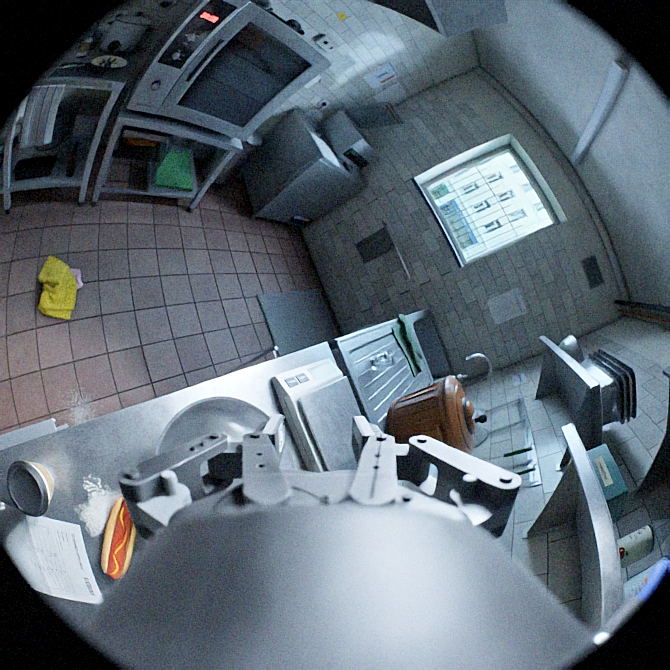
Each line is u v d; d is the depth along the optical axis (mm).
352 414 642
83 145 566
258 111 926
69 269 692
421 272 2034
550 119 961
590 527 206
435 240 1920
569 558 235
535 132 1210
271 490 53
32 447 116
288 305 2031
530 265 1558
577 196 1192
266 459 75
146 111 546
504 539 430
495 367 1838
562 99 650
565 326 1474
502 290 1717
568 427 398
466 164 1775
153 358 1043
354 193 2154
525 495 543
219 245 1633
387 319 2265
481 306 1828
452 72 1312
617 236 983
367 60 1143
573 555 234
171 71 424
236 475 96
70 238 698
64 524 106
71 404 602
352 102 1629
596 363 571
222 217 1725
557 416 813
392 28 802
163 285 1197
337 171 1731
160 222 1247
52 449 148
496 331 1795
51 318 588
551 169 1253
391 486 58
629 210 701
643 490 203
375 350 1017
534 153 1290
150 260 1150
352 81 1364
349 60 1118
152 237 1183
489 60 971
